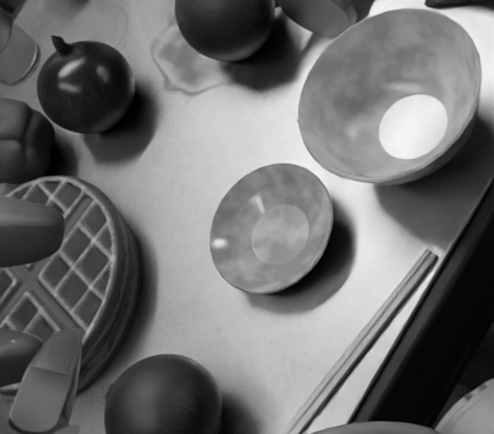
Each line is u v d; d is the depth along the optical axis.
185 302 0.620
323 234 0.563
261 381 0.566
